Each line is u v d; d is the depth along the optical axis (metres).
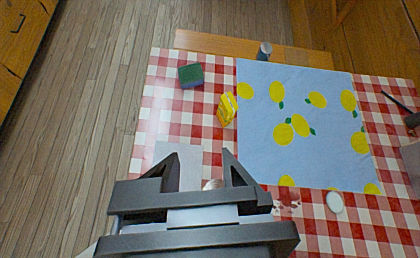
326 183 0.615
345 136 0.681
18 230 1.119
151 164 0.582
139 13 1.772
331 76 0.768
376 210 0.602
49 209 1.166
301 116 0.690
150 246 0.085
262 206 0.118
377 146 0.681
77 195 1.205
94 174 1.256
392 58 0.899
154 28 1.728
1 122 1.204
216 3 1.918
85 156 1.290
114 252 0.084
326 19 1.376
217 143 0.626
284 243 0.085
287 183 0.602
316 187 0.607
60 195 1.196
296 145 0.650
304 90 0.733
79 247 1.114
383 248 0.567
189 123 0.640
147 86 0.672
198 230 0.087
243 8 1.932
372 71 0.989
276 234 0.083
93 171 1.262
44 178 1.221
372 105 0.740
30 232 1.120
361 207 0.601
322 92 0.738
